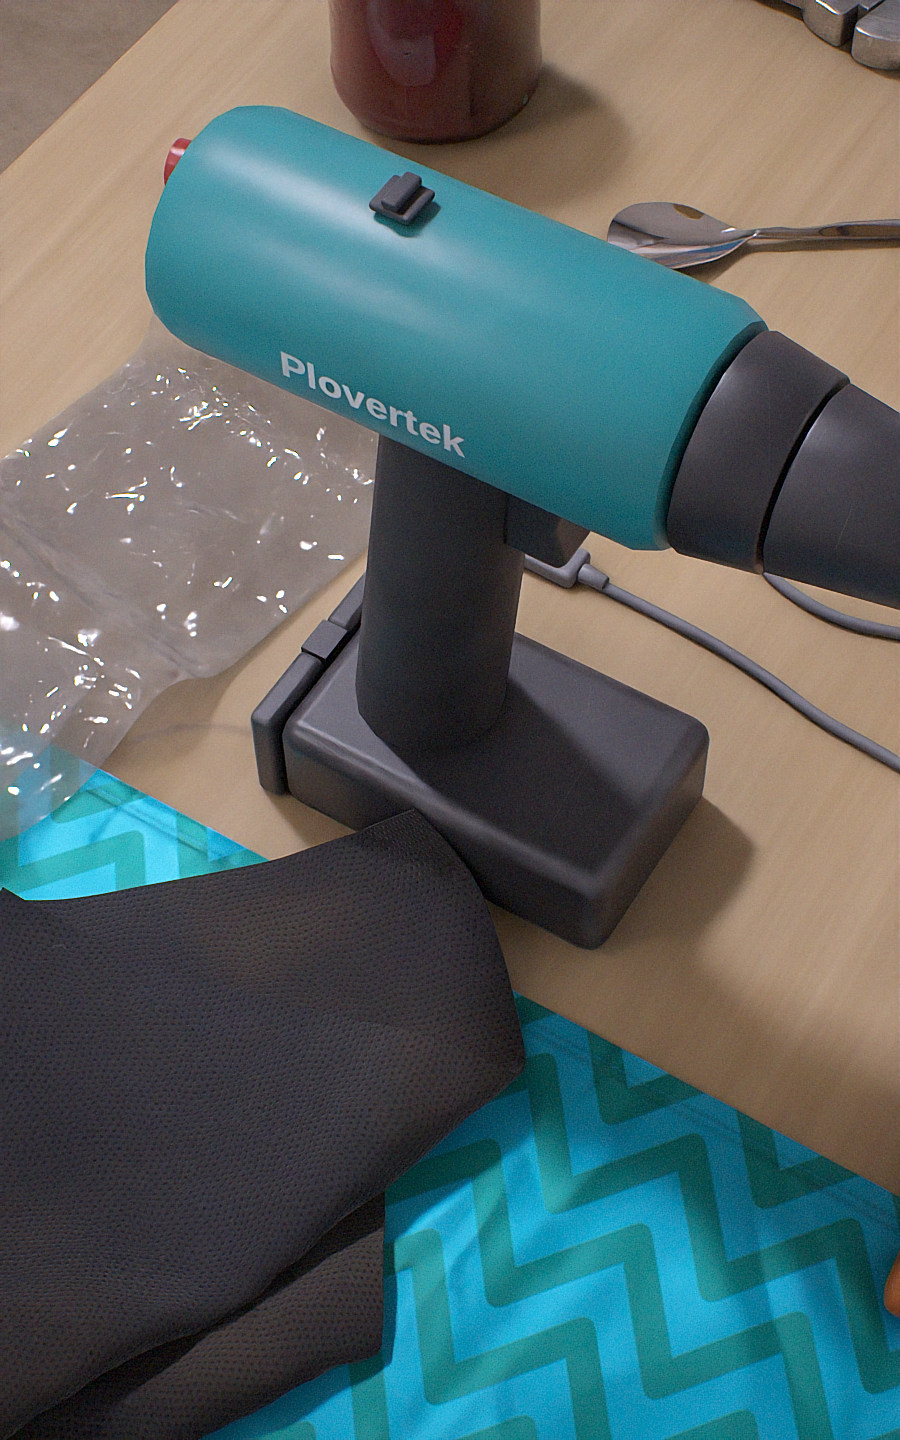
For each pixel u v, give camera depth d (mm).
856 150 779
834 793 638
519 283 472
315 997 602
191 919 615
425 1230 569
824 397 463
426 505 525
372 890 617
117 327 739
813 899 620
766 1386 546
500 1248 566
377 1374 549
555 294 470
